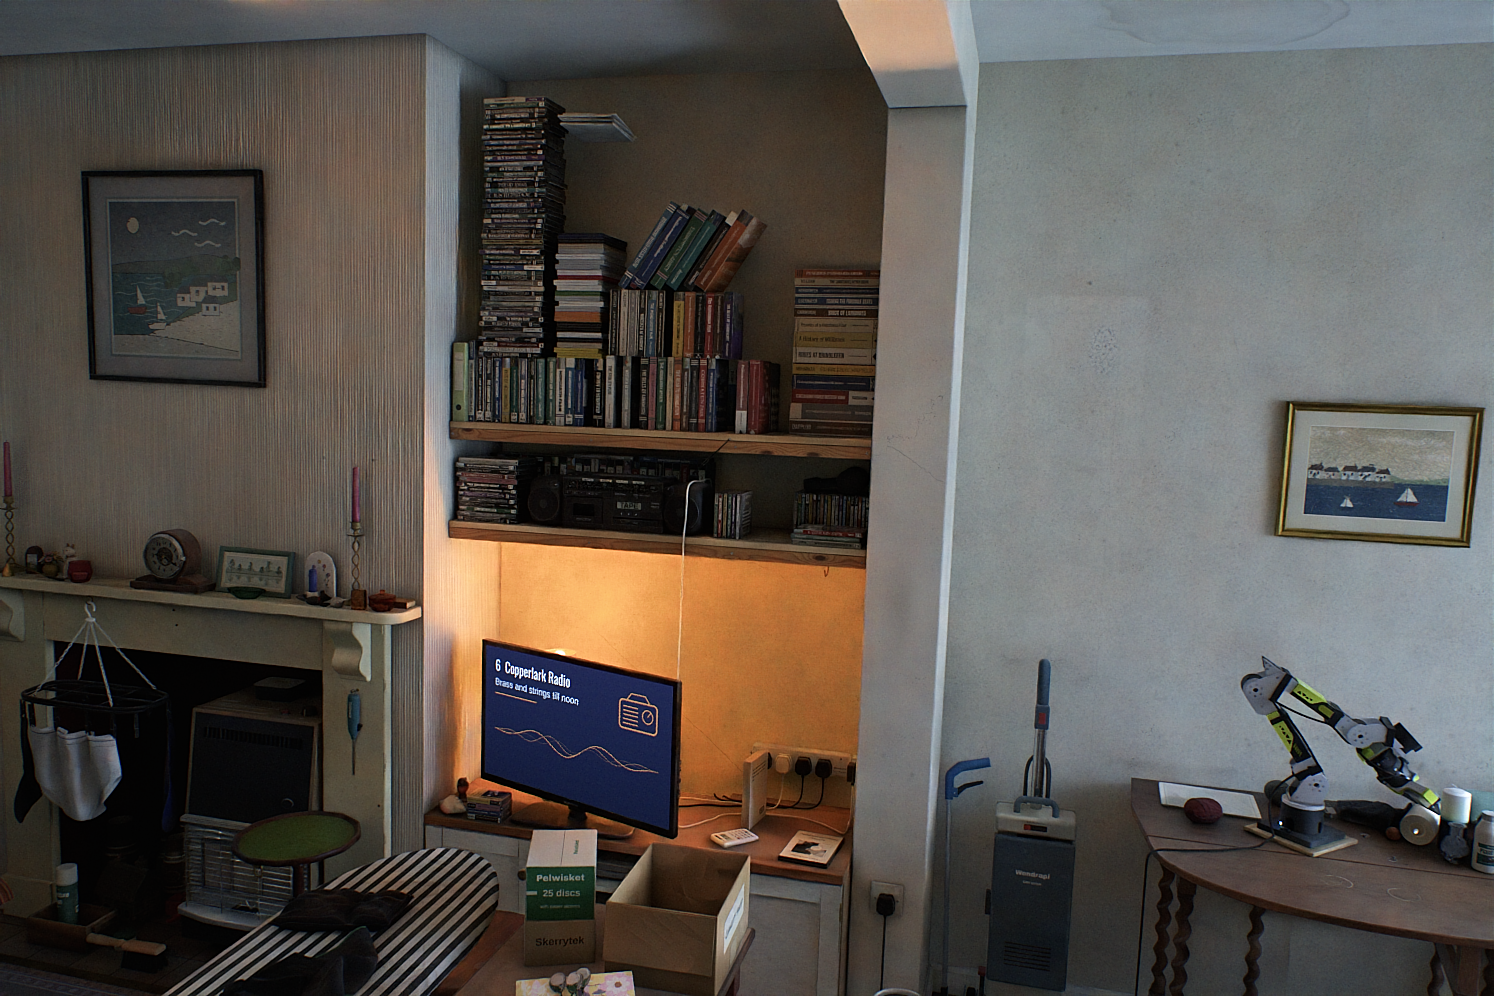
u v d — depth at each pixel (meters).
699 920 1.906
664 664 3.448
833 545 2.942
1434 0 2.465
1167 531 3.029
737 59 3.087
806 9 2.663
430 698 3.179
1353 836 2.704
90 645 3.599
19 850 3.540
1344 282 2.859
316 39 3.030
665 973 1.936
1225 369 2.952
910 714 2.907
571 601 3.509
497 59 3.167
